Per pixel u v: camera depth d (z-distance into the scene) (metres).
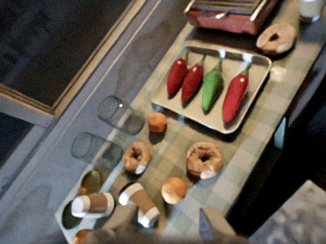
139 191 0.473
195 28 0.700
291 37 0.476
